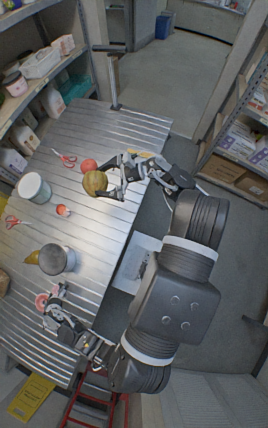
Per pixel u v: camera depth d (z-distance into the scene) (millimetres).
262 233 1450
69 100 1072
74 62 1032
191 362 1208
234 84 814
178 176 434
